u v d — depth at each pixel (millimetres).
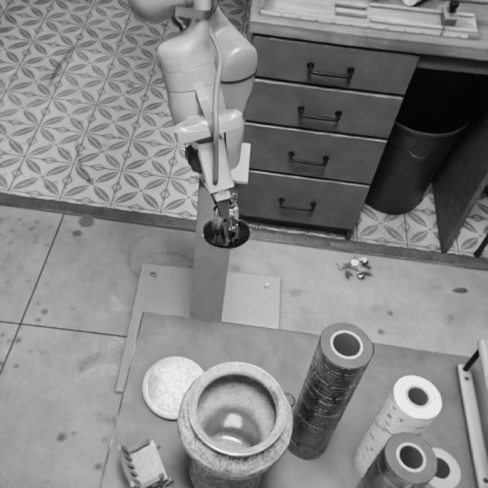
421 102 2486
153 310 2173
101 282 2243
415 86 2440
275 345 1124
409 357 1136
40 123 2748
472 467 1020
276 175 2221
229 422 952
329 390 816
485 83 2304
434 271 2425
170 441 995
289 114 2010
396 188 2468
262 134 2083
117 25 3278
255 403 890
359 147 2088
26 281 2217
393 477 696
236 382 892
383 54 1820
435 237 2539
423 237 2534
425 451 709
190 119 801
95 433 1894
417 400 847
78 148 2673
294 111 1999
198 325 1135
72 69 3010
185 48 773
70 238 2358
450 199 2471
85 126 2766
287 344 1128
